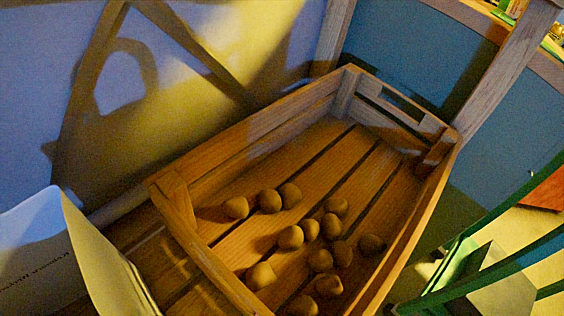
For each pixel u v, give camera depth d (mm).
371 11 449
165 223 296
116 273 188
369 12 453
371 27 469
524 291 547
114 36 224
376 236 329
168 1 244
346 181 412
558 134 296
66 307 245
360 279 314
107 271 167
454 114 439
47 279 198
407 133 436
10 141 192
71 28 184
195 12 279
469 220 521
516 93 329
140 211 347
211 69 349
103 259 174
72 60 204
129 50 248
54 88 205
